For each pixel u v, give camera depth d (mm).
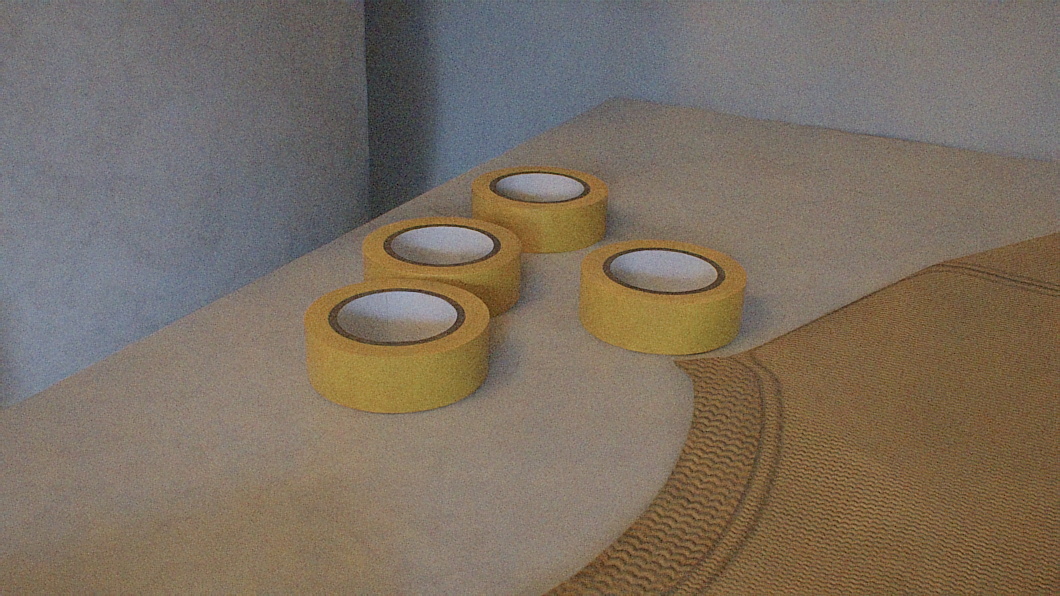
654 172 561
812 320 405
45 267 442
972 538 278
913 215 513
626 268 410
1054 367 366
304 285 420
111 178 445
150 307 476
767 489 299
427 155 814
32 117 418
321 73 532
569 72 736
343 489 298
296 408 336
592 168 564
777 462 310
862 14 637
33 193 429
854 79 652
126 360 361
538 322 397
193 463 308
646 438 326
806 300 421
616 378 360
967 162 593
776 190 540
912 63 634
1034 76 607
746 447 317
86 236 447
